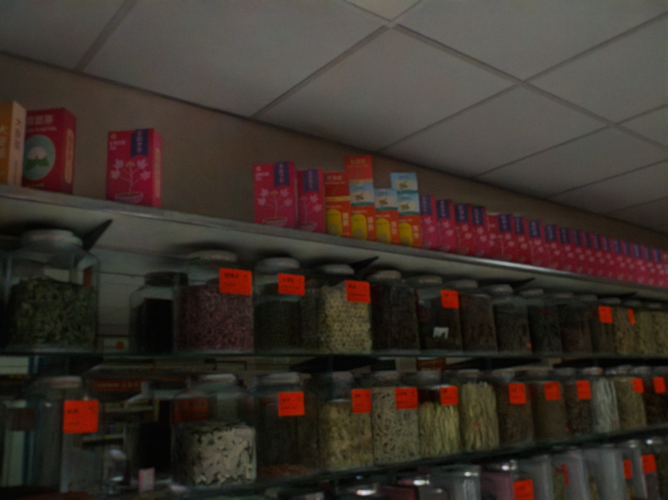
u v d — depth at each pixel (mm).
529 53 1959
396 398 2113
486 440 2364
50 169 1505
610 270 3124
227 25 1734
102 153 1937
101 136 1946
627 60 2032
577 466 2626
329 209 2068
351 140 2544
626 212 3809
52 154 1513
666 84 2209
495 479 2395
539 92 2211
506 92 2199
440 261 2323
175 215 1643
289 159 2399
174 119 2121
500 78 2106
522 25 1808
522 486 2430
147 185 1642
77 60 1867
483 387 2430
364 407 2016
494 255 2621
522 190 3290
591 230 3742
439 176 2948
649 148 2798
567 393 2799
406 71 2029
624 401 3087
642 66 2076
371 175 2168
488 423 2389
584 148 2758
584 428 2798
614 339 3180
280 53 1886
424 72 2041
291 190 1939
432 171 2923
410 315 2271
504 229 2641
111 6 1627
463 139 2593
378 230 2193
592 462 2838
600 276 3057
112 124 1977
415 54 1931
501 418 2483
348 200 2076
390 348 2170
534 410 2655
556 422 2666
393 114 2331
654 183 3288
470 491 2180
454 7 1707
